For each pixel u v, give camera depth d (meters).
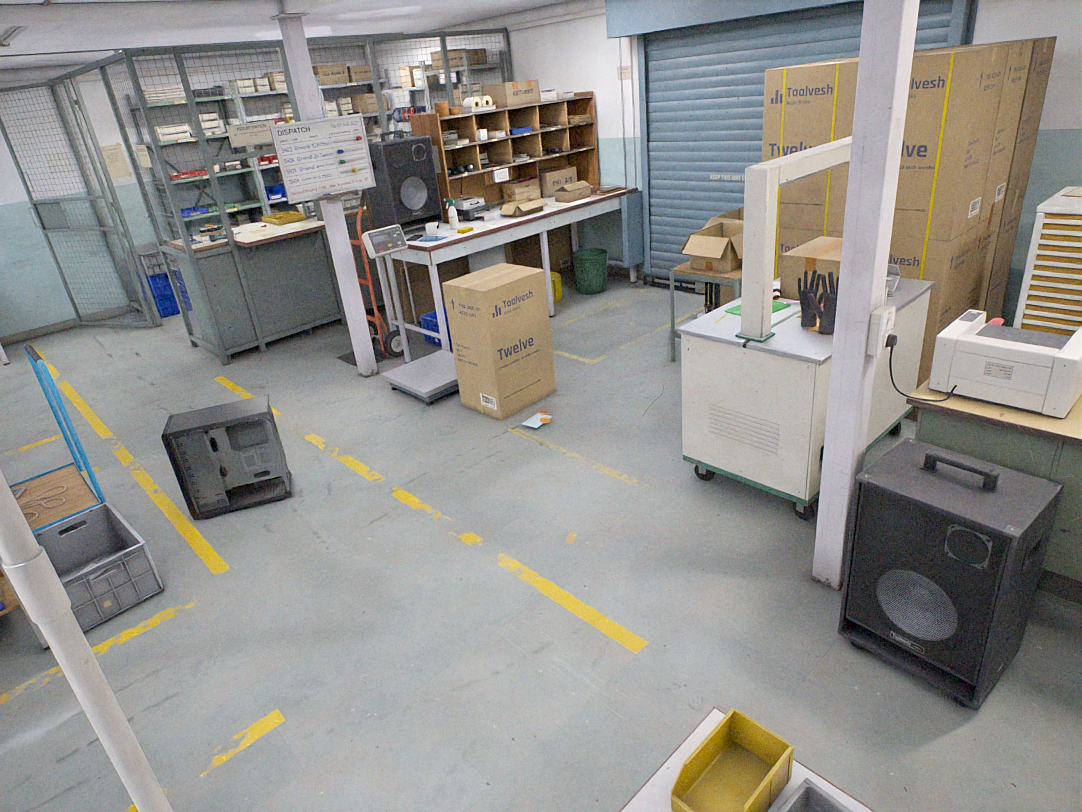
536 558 2.784
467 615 2.528
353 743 2.080
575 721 2.068
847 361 2.106
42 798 2.021
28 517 3.185
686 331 2.834
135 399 4.840
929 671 2.026
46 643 2.591
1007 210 3.577
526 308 3.865
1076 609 2.066
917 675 2.026
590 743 1.996
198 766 2.064
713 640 2.297
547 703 2.138
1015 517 1.726
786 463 2.714
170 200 4.763
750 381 2.699
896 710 1.988
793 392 2.574
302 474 3.615
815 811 1.001
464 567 2.781
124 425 4.445
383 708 2.187
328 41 5.215
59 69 6.199
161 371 5.317
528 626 2.445
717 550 2.711
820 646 2.227
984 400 2.030
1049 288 2.967
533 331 3.951
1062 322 2.976
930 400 2.073
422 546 2.937
